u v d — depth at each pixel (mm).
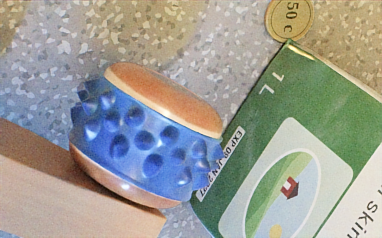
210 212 342
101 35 301
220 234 334
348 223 286
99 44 302
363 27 367
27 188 209
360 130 297
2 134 219
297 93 327
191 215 369
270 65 346
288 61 339
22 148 218
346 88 309
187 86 333
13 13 276
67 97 306
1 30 277
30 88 295
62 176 215
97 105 220
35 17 282
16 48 284
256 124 339
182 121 219
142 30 309
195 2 316
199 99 234
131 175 218
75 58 300
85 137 218
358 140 296
